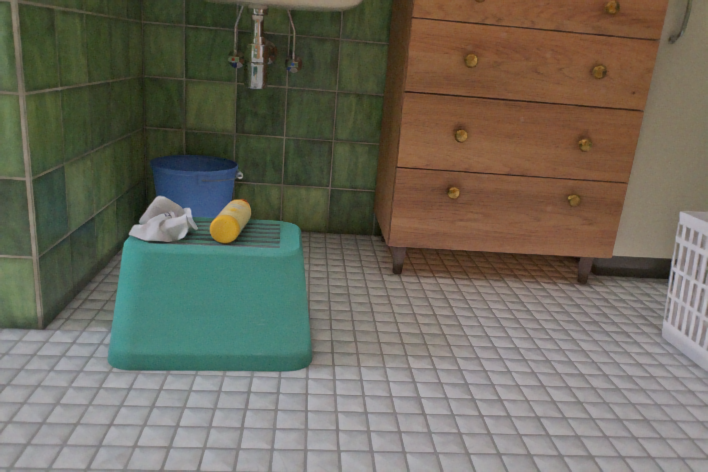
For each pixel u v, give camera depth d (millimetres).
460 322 1347
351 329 1266
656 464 909
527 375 1138
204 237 1095
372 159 1856
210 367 1057
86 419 898
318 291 1450
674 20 1483
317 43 1740
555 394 1080
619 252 1665
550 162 1500
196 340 1045
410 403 1013
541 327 1356
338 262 1662
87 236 1354
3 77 1005
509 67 1420
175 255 1015
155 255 1010
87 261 1362
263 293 1047
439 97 1429
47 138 1116
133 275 1014
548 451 917
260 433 900
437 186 1496
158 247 1022
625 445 948
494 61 1413
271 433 903
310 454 863
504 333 1309
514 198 1521
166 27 1696
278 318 1059
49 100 1116
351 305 1388
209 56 1728
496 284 1598
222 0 1359
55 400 937
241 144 1811
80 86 1266
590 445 941
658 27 1418
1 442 834
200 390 999
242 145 1813
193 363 1051
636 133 1494
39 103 1076
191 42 1712
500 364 1171
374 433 924
